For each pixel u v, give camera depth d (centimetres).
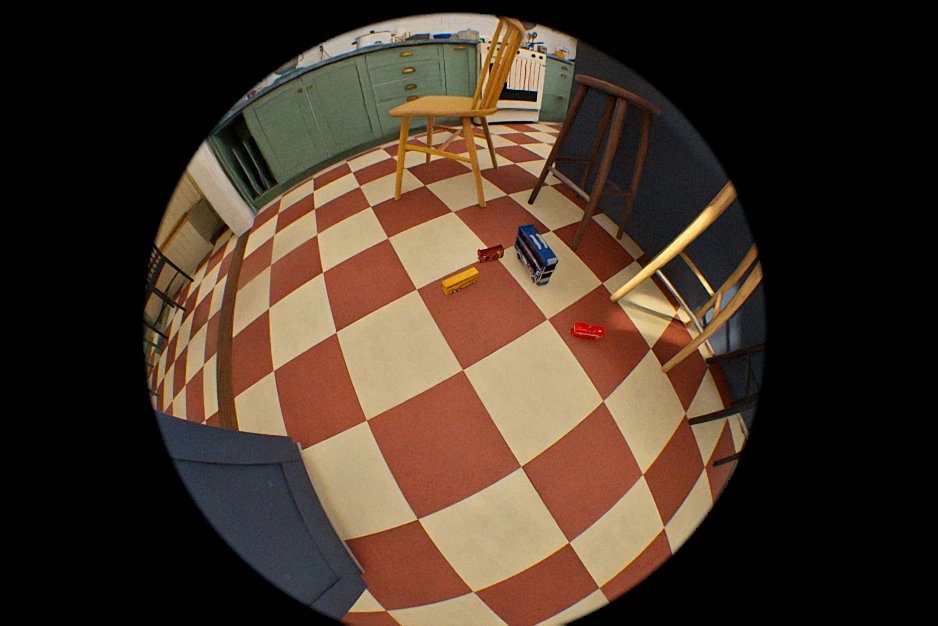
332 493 45.1
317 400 57.0
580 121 63.7
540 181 76.8
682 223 50.3
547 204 90.0
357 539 39.1
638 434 47.0
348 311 69.4
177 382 58.2
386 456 50.4
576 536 36.6
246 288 80.3
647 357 56.8
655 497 36.3
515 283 70.7
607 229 83.0
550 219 84.9
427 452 50.8
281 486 29.8
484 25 69.7
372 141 130.9
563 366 58.3
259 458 28.2
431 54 75.5
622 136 51.7
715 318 31.5
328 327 67.3
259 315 72.0
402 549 38.4
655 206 59.0
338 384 59.1
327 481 46.6
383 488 46.6
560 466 46.8
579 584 27.3
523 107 137.9
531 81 106.9
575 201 92.1
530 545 37.4
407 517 43.0
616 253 76.3
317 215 98.0
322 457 49.7
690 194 39.8
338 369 61.0
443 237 81.3
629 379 54.6
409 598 29.6
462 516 43.0
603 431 49.3
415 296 70.3
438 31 72.3
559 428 51.2
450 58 82.2
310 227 93.7
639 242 77.0
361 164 123.6
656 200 56.9
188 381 58.9
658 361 55.8
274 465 31.9
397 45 58.9
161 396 52.6
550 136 143.3
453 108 55.3
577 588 26.6
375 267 76.8
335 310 70.0
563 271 72.3
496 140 131.0
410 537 40.3
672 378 52.5
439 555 37.7
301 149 100.5
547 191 95.4
